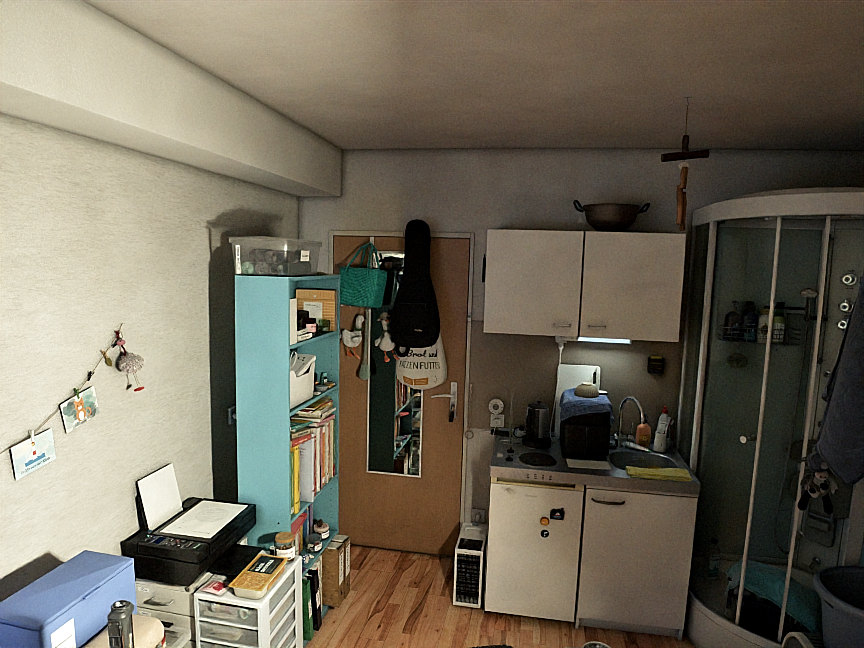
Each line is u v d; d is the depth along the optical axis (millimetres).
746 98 2085
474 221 3264
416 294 3147
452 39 1646
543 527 2781
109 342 1953
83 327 1833
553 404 3285
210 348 2582
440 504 3479
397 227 3352
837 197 2121
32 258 1625
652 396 3176
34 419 1658
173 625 2055
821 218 2799
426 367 3261
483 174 3227
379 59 1829
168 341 2278
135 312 2078
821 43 1542
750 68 1772
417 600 3038
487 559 2853
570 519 2751
